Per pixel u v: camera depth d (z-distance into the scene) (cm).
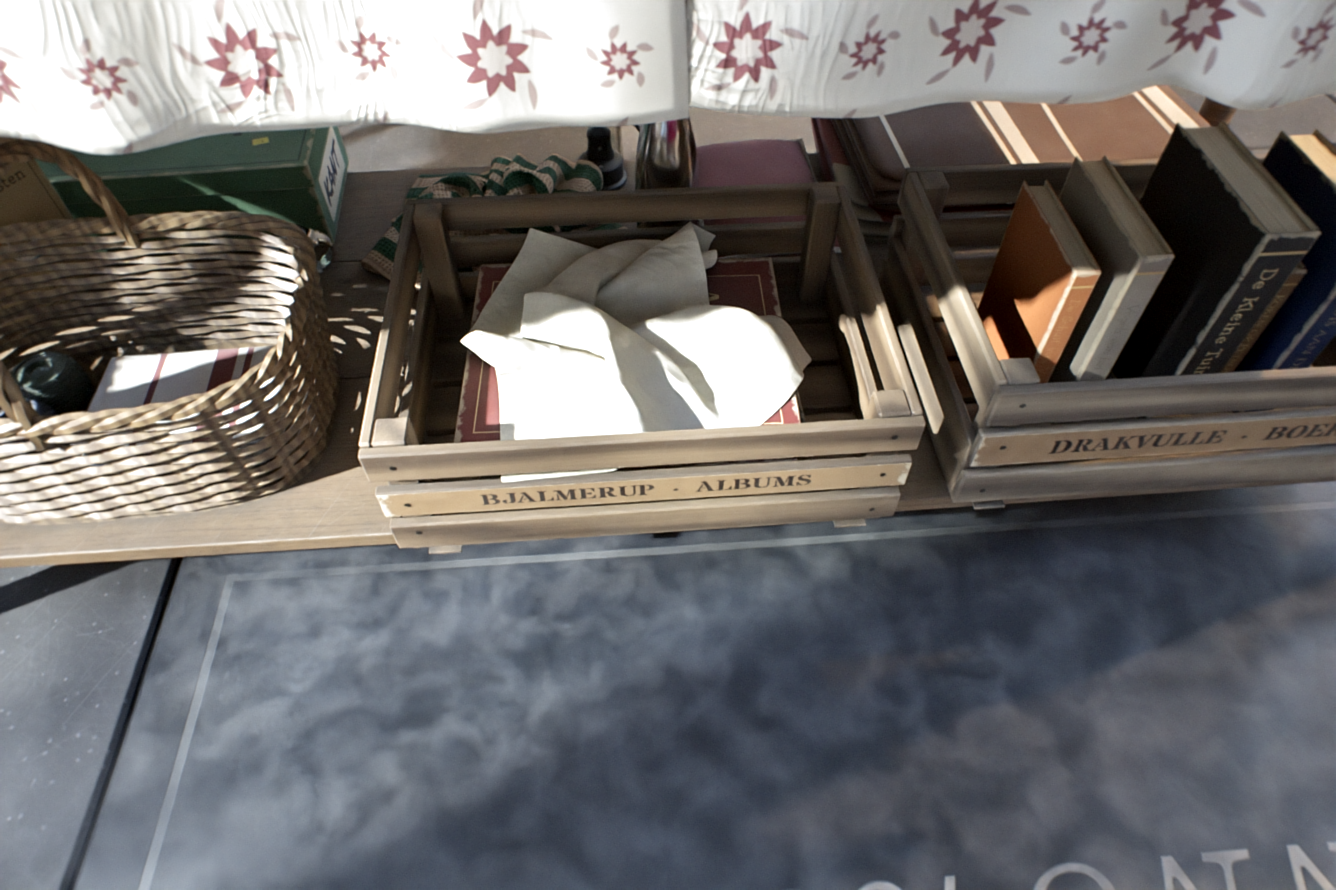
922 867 77.2
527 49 38.8
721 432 70.3
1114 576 96.4
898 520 100.9
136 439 71.5
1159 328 84.6
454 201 89.3
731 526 80.5
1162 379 71.7
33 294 88.8
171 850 77.5
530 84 40.0
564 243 93.4
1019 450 76.8
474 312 87.0
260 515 82.4
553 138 150.5
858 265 84.9
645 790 81.3
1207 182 76.5
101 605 92.8
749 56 39.4
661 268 87.0
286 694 86.8
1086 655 90.3
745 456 72.5
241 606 92.9
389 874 76.4
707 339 81.4
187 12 36.5
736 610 93.4
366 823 79.1
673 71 40.0
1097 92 43.1
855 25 38.2
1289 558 98.0
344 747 83.5
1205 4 40.8
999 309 88.7
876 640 91.3
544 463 70.9
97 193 81.6
